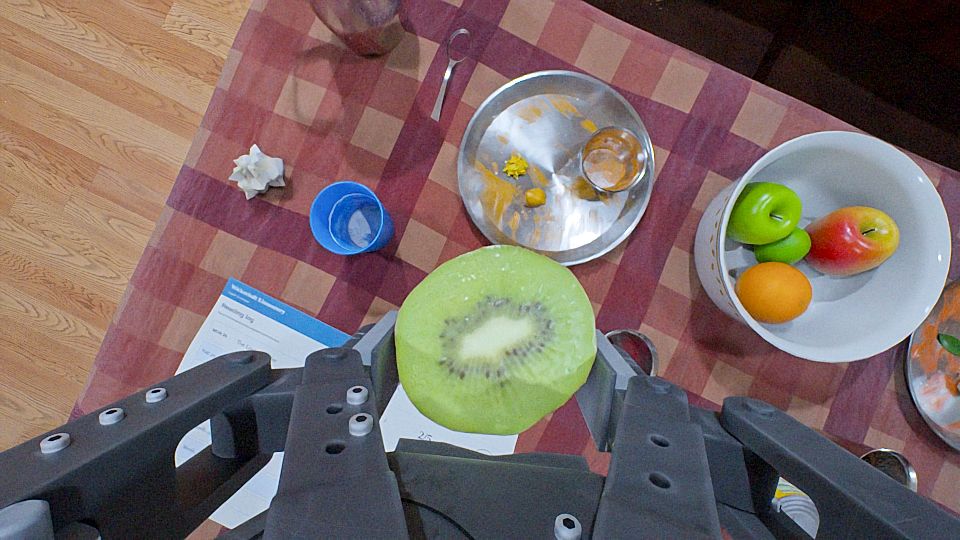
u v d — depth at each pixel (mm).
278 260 448
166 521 58
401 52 451
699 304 453
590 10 449
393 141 446
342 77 450
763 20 581
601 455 450
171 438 57
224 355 79
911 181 365
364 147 447
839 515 53
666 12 593
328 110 450
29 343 1188
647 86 451
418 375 100
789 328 427
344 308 449
